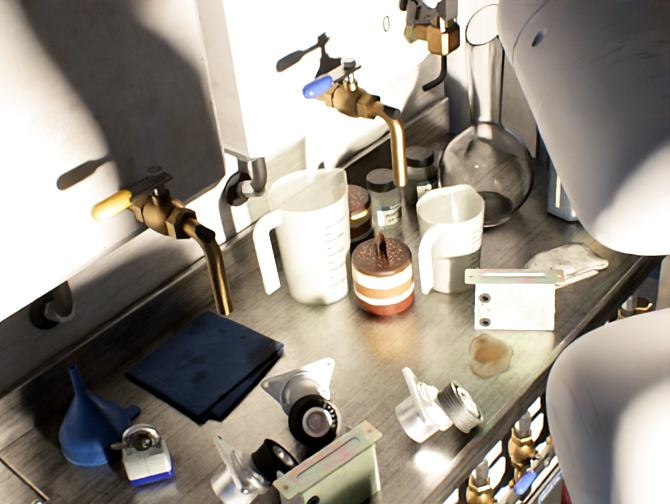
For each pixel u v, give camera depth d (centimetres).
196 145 81.3
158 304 124.3
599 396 40.3
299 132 91.8
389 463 104.0
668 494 39.2
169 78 76.5
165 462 104.1
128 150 75.7
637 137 38.7
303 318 127.1
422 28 98.1
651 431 39.5
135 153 76.3
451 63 162.8
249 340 123.1
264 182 124.9
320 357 120.0
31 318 109.7
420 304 126.9
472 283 117.3
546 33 43.7
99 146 73.3
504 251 135.1
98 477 106.8
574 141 41.2
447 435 106.6
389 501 99.6
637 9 42.0
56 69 68.0
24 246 70.9
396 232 142.1
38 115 68.1
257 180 124.3
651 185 38.4
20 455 111.0
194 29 76.8
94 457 107.7
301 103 90.2
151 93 75.6
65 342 116.1
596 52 41.3
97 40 69.9
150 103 75.8
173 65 76.4
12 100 66.1
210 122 81.7
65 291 104.5
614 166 39.1
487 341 119.1
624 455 39.2
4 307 71.4
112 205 69.1
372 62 96.7
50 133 69.4
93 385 120.1
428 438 106.5
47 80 67.7
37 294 73.9
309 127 93.0
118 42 71.4
